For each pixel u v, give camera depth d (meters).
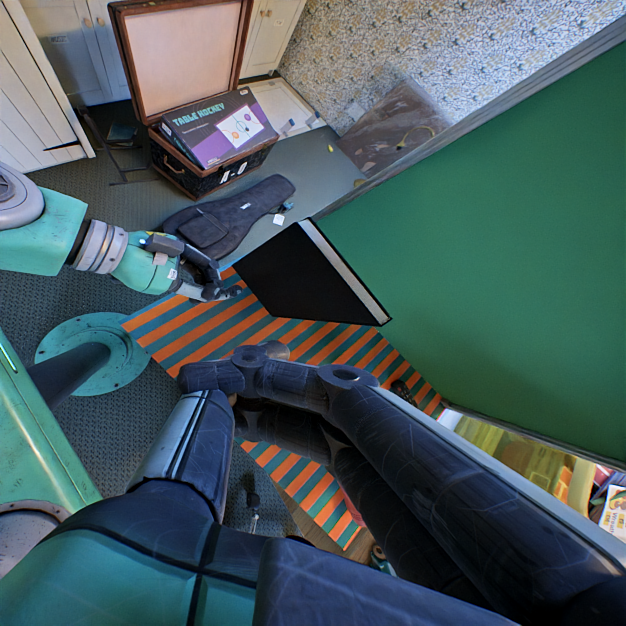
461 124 0.234
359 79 1.638
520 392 0.435
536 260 0.281
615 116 0.183
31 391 0.378
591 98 0.184
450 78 1.342
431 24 1.255
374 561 0.564
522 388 0.426
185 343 0.485
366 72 1.585
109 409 1.060
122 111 1.472
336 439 0.063
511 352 0.390
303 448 0.067
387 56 1.459
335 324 0.599
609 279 0.248
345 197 0.390
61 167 1.276
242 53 1.115
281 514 1.147
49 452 0.342
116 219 1.288
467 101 1.359
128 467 1.026
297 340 0.558
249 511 1.112
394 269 0.443
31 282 1.100
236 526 1.082
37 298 1.091
